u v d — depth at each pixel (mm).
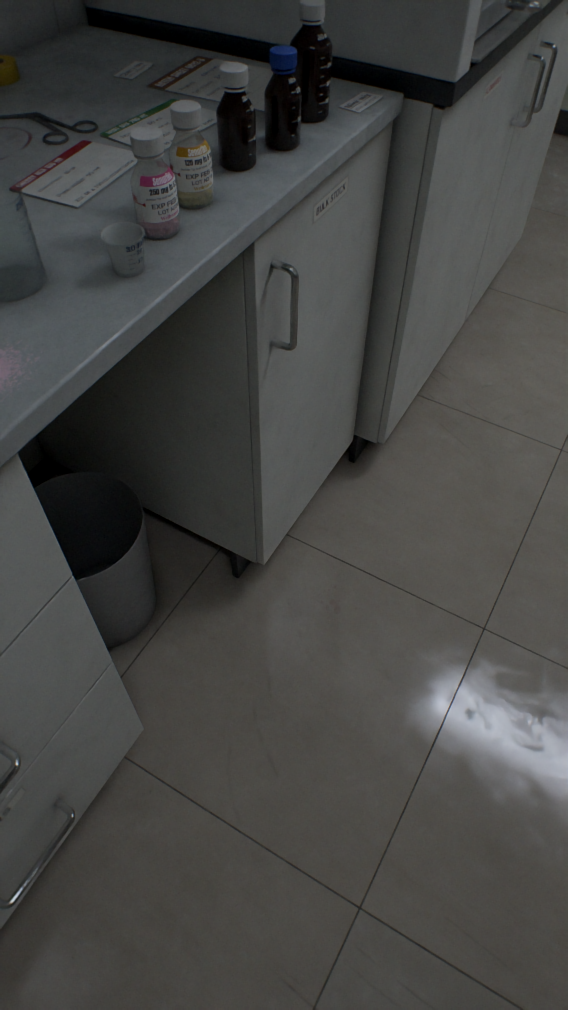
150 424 1228
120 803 1197
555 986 1028
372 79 1028
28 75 1039
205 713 1301
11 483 604
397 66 996
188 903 1099
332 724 1289
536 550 1542
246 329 927
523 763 1243
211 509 1333
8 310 657
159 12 1127
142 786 1215
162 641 1396
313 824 1177
